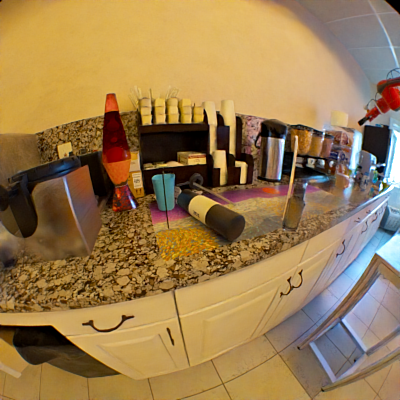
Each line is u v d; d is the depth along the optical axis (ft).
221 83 2.182
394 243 1.173
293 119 2.968
